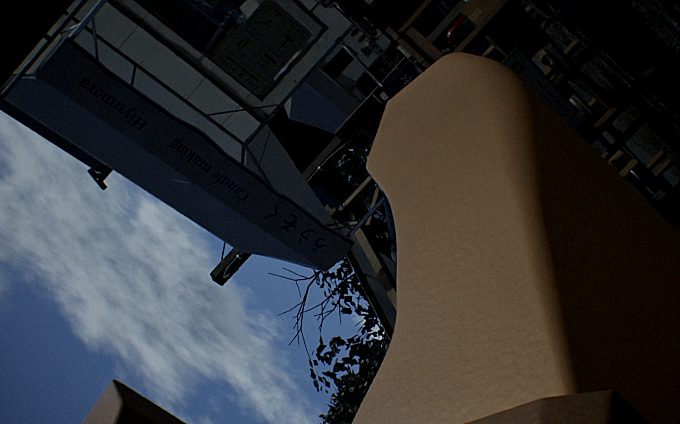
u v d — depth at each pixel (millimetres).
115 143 5033
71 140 5391
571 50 6571
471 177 106
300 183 6077
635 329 95
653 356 94
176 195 5516
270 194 5113
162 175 5133
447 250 100
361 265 6906
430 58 4203
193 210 5717
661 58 4503
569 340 81
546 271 88
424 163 119
